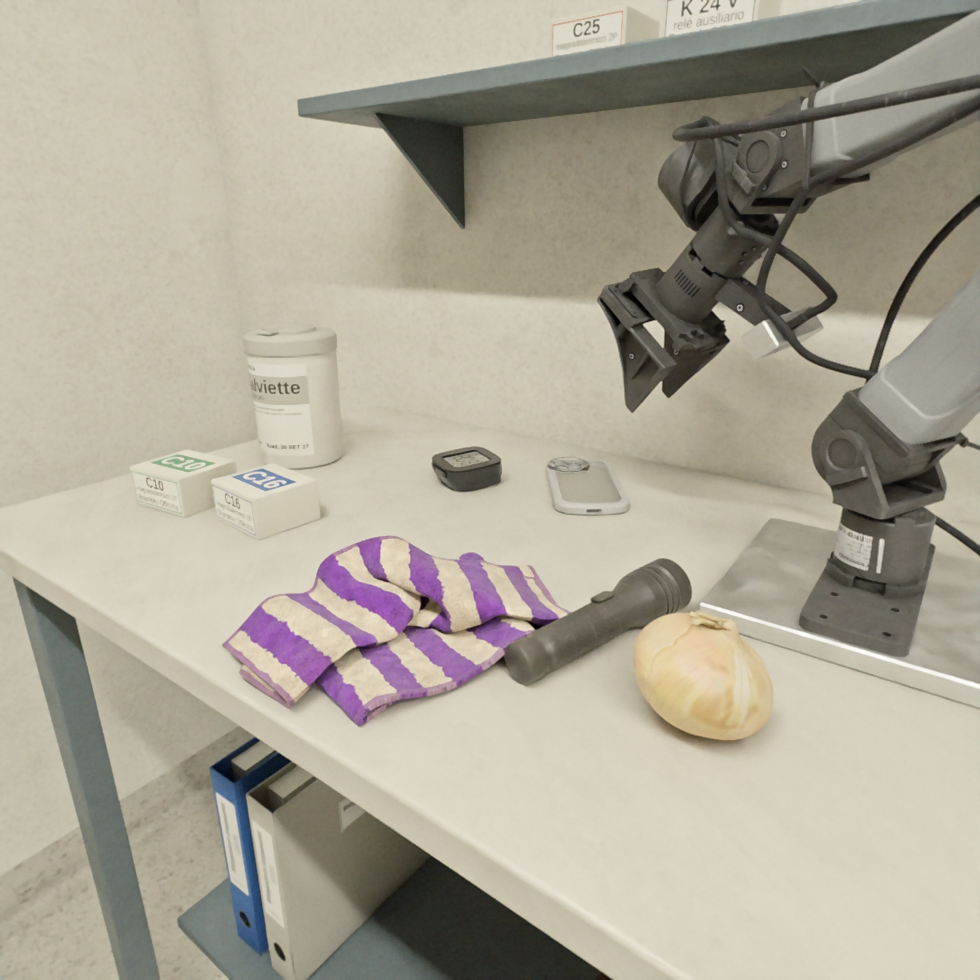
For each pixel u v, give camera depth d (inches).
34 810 49.95
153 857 54.95
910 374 19.04
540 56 34.03
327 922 39.19
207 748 60.69
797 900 12.78
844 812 14.66
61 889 52.34
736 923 12.37
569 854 13.69
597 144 33.55
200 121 48.99
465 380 42.71
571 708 17.79
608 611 19.89
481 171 37.83
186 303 50.85
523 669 18.23
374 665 18.57
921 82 17.71
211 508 30.66
